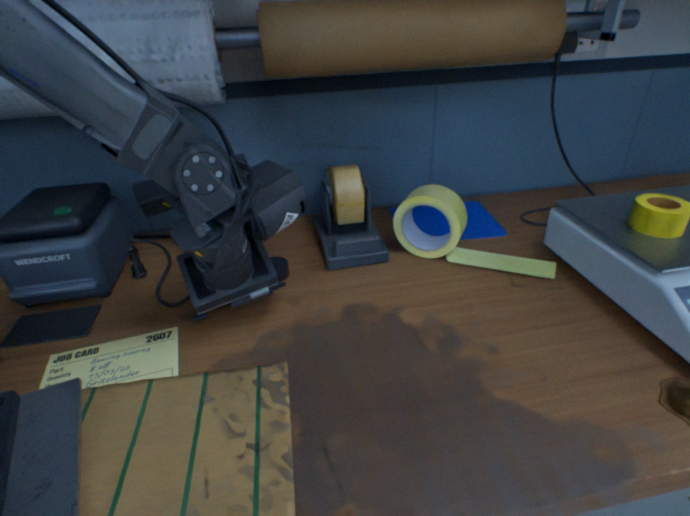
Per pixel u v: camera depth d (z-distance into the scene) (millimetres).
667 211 543
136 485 383
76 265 592
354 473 388
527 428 422
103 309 610
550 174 927
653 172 978
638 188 917
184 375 493
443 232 771
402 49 552
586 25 611
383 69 585
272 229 451
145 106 331
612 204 648
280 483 381
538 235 754
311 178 827
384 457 400
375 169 843
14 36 271
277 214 445
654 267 502
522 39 574
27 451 405
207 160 369
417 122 812
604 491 365
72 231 578
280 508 361
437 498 365
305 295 623
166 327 571
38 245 573
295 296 622
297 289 637
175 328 567
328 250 688
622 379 471
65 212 580
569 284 626
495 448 403
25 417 439
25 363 522
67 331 566
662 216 544
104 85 311
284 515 357
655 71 854
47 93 295
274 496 371
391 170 851
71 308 614
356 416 440
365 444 412
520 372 484
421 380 479
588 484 371
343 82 750
